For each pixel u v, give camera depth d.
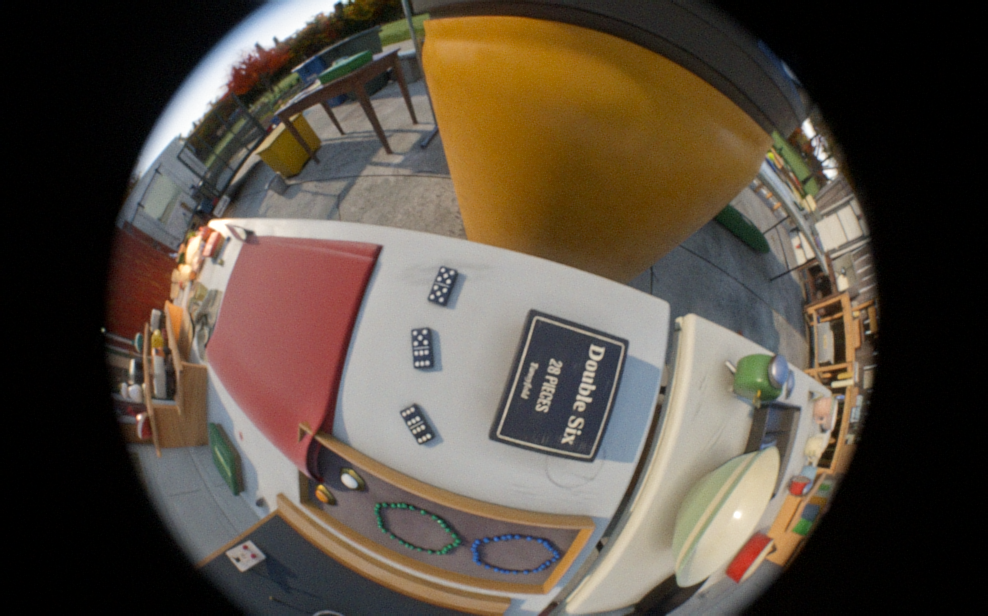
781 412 0.181
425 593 0.157
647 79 0.112
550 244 0.532
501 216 0.532
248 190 1.575
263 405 0.232
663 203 0.284
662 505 0.193
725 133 0.113
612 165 0.253
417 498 0.214
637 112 0.157
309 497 0.210
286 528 0.158
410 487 0.202
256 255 0.315
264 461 0.225
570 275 0.273
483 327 0.264
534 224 0.485
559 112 0.207
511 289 0.272
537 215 0.450
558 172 0.313
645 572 0.152
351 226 0.308
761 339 0.886
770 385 0.126
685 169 0.198
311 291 0.281
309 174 1.390
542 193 0.380
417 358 0.252
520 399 0.197
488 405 0.245
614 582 0.156
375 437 0.239
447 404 0.247
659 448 0.238
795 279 0.950
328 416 0.242
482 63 0.178
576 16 0.071
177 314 0.302
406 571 0.184
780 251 1.037
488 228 0.641
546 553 0.187
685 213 0.295
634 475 0.642
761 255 1.034
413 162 1.276
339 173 1.330
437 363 0.257
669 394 0.263
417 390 0.251
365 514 0.207
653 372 0.241
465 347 0.260
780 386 0.107
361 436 0.240
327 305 0.274
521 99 0.211
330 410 0.244
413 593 0.155
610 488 0.211
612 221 0.374
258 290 0.293
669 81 0.097
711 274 1.017
